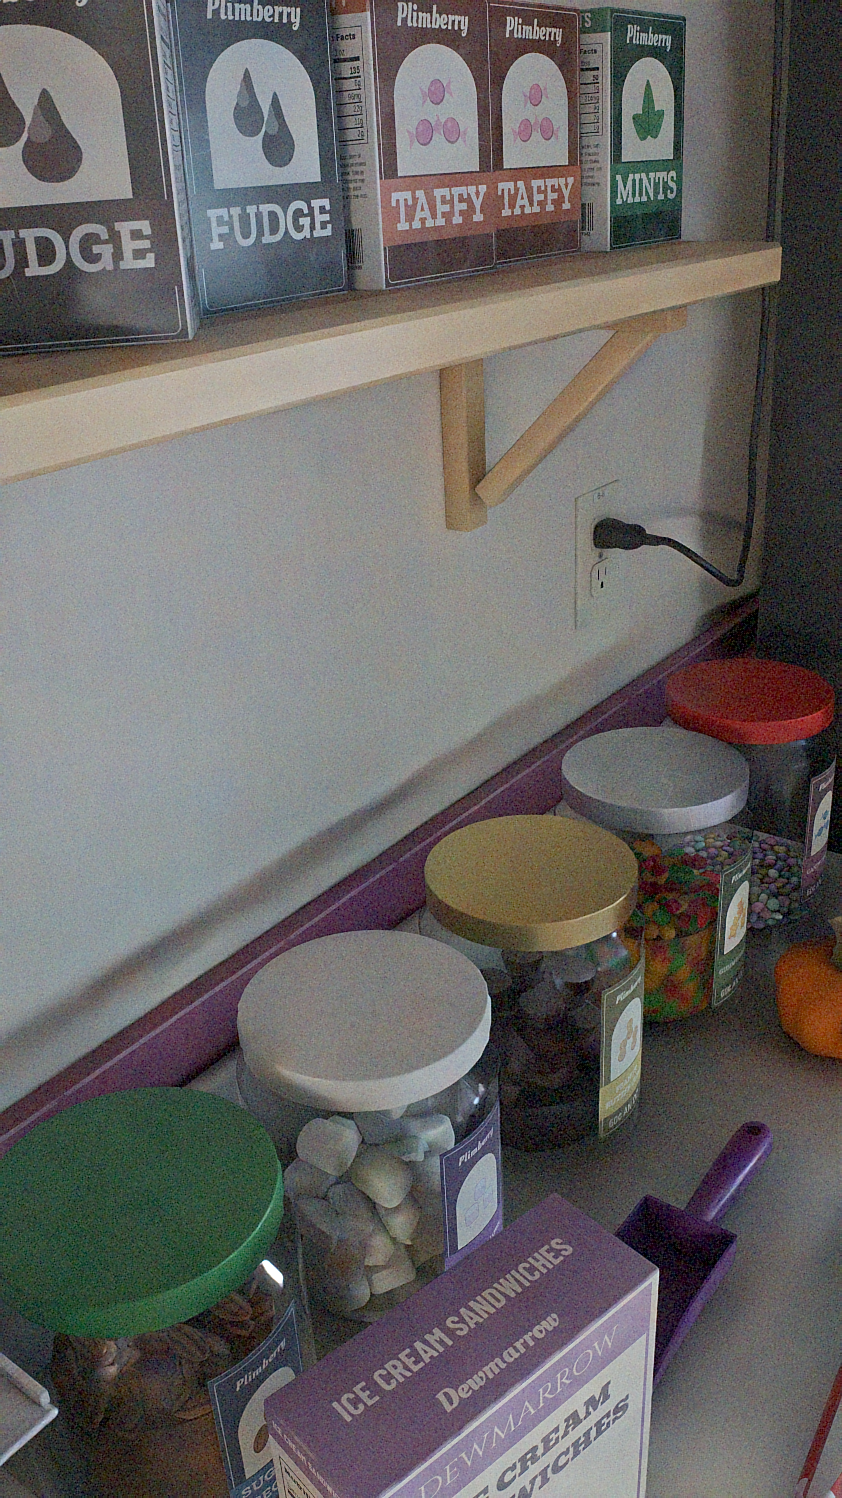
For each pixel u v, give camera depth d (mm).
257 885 812
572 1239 523
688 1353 686
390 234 576
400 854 909
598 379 775
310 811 839
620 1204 788
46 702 645
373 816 897
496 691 992
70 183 423
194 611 714
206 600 719
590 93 701
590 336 987
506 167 654
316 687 815
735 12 1061
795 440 1122
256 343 437
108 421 391
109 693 677
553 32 660
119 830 705
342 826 871
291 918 840
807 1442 632
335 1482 430
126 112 416
